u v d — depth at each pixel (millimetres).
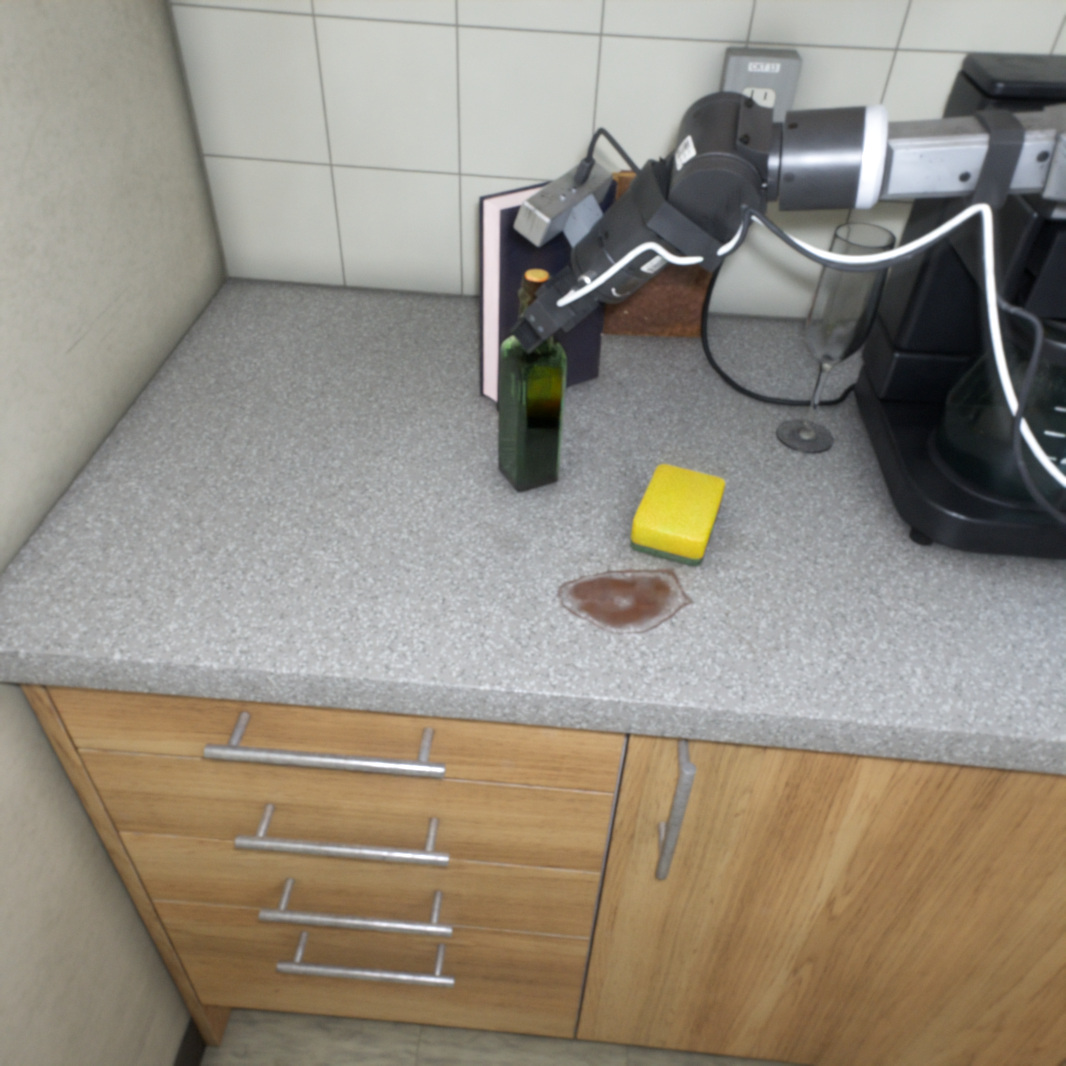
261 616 707
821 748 677
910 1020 1063
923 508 789
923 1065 1144
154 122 935
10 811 780
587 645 697
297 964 1011
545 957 1037
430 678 666
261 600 720
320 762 736
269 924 1034
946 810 784
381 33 944
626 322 1062
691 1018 1114
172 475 837
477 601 728
